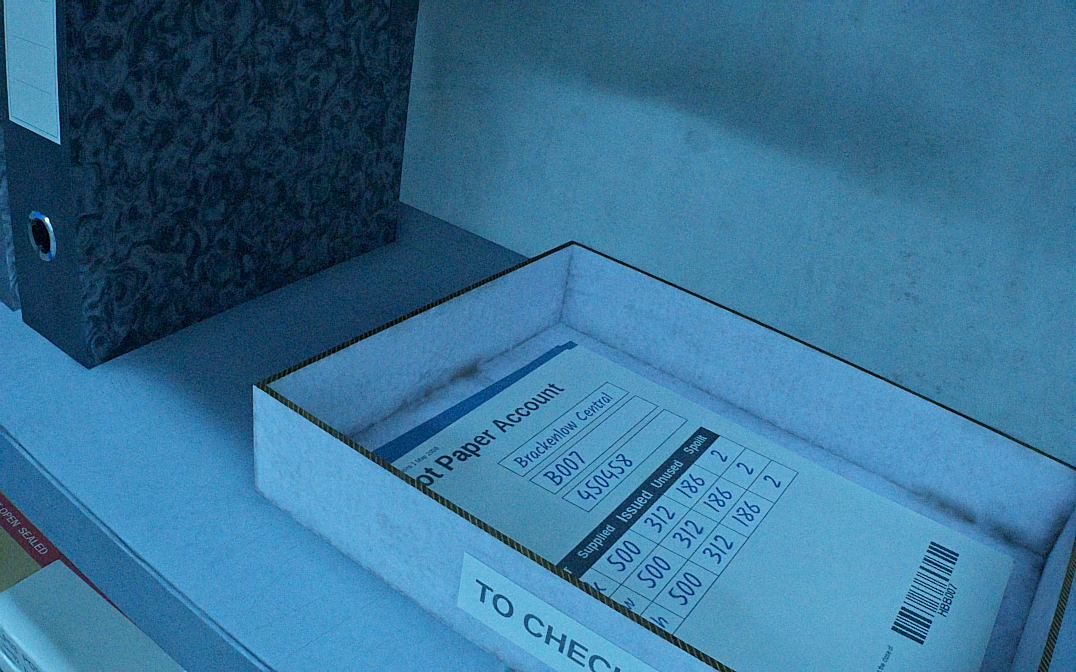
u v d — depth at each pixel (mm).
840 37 645
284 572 403
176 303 544
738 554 451
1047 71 569
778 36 672
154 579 390
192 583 387
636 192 792
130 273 505
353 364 464
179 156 502
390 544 395
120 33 435
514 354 583
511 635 369
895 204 666
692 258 783
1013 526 488
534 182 850
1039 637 366
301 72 553
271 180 571
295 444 411
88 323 493
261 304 597
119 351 520
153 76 464
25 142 464
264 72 528
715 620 410
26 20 426
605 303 601
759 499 491
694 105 733
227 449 468
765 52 683
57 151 448
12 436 447
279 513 434
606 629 337
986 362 664
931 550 473
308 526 428
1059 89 568
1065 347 624
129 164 475
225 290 575
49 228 476
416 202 943
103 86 440
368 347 468
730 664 389
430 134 901
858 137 664
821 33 652
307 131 579
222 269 566
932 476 508
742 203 739
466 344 543
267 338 563
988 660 409
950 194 639
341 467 397
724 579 434
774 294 750
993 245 632
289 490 427
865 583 444
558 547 437
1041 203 602
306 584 399
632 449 513
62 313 501
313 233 624
